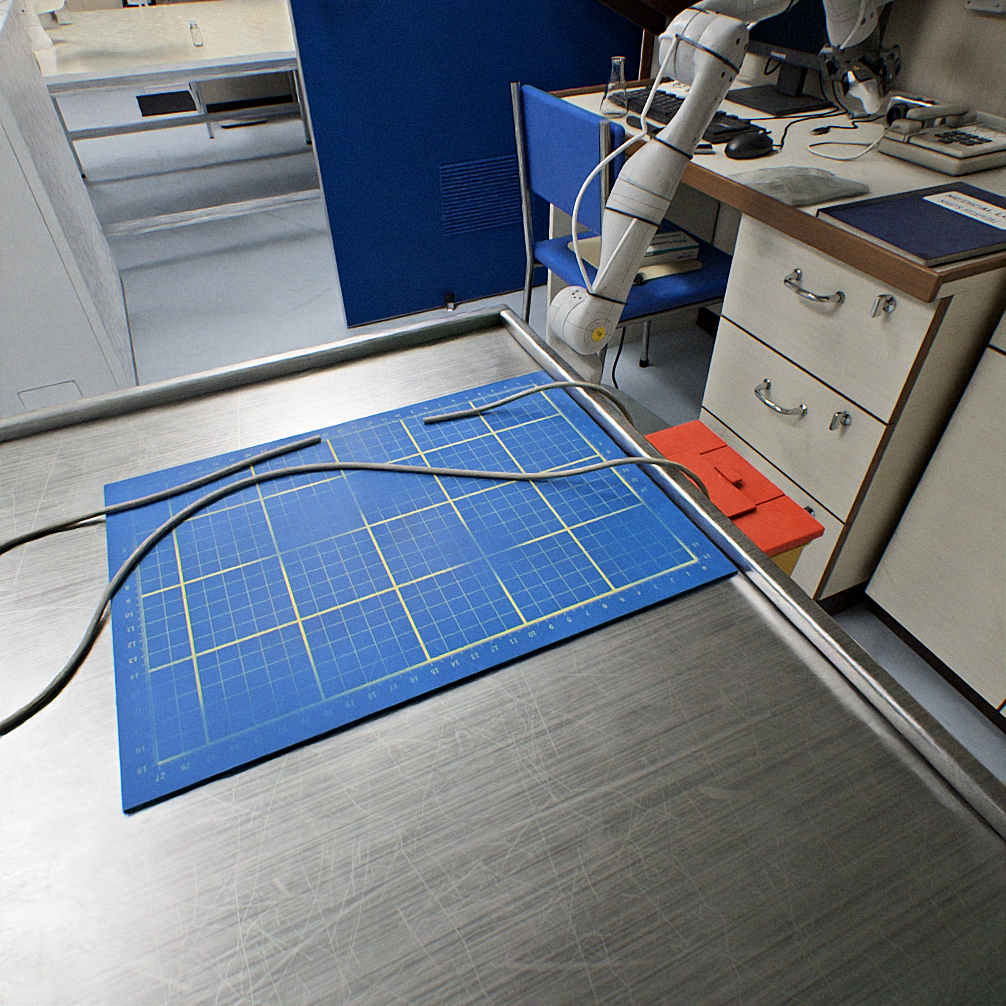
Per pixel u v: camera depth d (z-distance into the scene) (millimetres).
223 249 3001
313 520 401
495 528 393
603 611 348
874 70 1262
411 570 371
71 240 1617
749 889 255
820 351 1191
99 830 275
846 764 289
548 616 346
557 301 1206
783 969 236
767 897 253
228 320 2519
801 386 1254
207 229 3176
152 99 5056
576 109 1399
